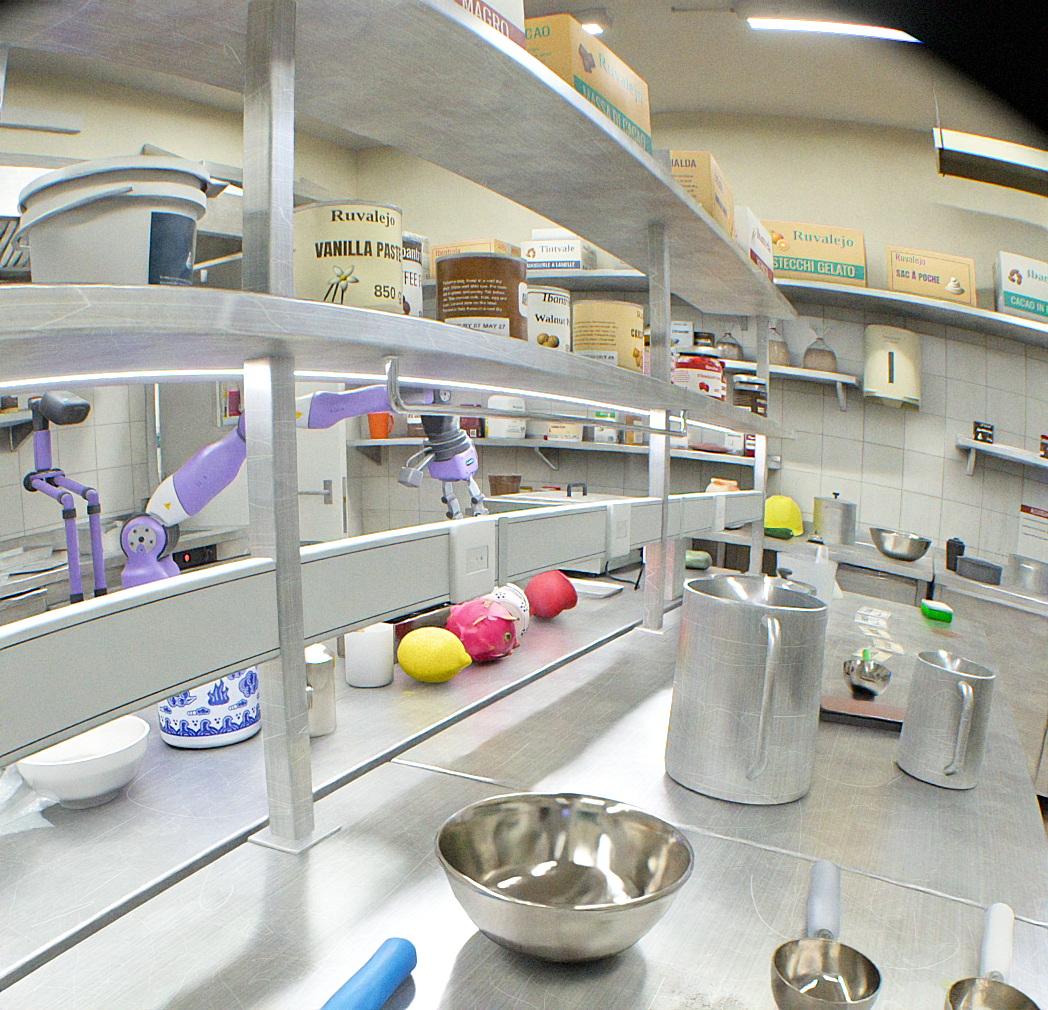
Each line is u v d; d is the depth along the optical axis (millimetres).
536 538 1002
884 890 675
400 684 1175
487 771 895
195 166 417
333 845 753
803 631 746
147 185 400
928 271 2490
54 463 3083
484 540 881
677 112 2864
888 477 3330
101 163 378
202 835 775
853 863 718
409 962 569
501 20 548
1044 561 3057
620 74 773
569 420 872
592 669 1247
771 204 2936
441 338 594
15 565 2801
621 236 1232
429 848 746
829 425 3368
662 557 1422
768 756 798
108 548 2827
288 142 480
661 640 1428
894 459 3272
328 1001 521
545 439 4074
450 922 642
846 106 2309
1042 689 2790
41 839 777
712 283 1541
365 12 436
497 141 783
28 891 691
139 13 386
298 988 573
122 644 538
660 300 1195
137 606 539
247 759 937
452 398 4298
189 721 950
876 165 2540
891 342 2824
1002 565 3176
